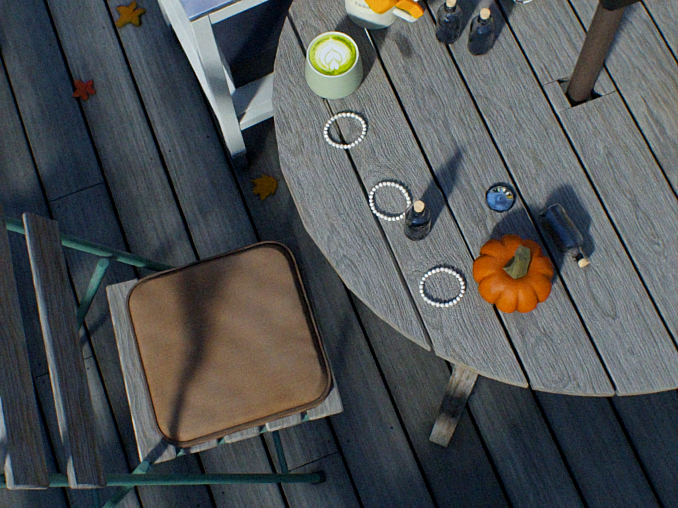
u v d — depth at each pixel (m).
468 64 1.635
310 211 1.560
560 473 2.116
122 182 2.384
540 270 1.447
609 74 1.631
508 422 2.157
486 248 1.471
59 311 1.552
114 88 2.470
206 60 1.912
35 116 2.453
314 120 1.613
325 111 1.617
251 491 2.130
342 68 1.565
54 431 2.190
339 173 1.580
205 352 1.711
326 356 1.719
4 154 2.422
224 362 1.703
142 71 2.483
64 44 2.517
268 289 1.746
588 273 1.508
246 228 2.332
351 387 2.196
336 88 1.585
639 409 2.155
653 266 1.508
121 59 2.496
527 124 1.595
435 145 1.589
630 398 2.164
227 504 2.123
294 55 1.654
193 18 1.777
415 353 2.215
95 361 2.242
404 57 1.645
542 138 1.586
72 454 1.451
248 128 2.418
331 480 2.131
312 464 2.144
